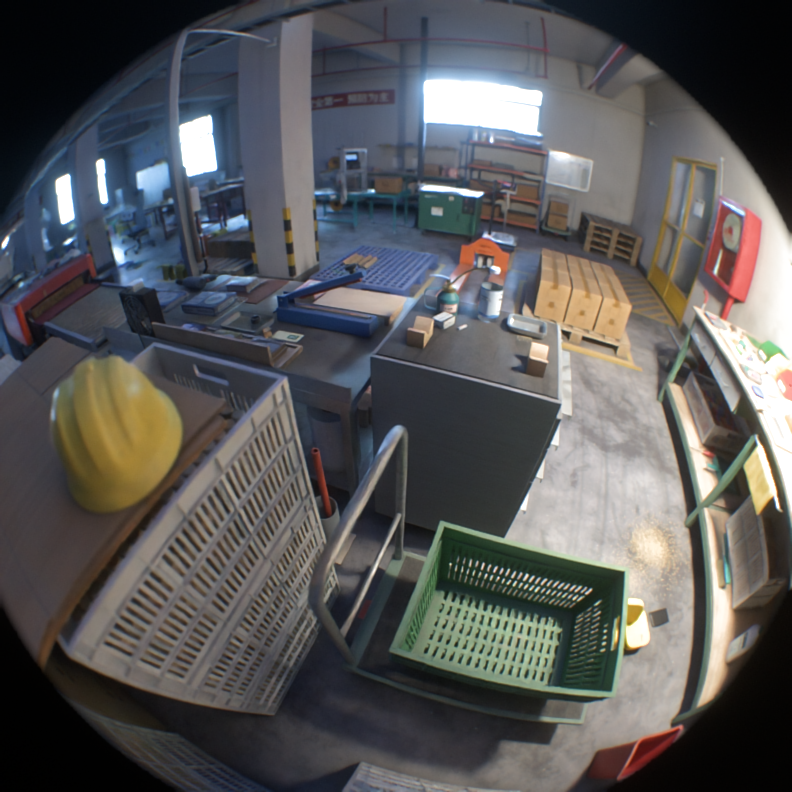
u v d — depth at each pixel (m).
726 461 1.534
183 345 1.267
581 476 1.788
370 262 3.649
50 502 0.363
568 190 5.635
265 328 1.403
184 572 0.480
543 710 0.816
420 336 0.991
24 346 2.135
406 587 1.191
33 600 0.240
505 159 5.724
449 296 1.113
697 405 1.839
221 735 0.830
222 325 1.436
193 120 6.868
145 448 0.398
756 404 1.034
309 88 2.426
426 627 1.021
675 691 0.827
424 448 1.142
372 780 0.595
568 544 1.490
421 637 0.995
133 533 0.495
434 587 1.082
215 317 1.486
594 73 3.668
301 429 1.700
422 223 4.987
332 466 1.482
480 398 0.941
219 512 0.568
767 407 0.991
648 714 0.791
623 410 2.199
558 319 2.800
